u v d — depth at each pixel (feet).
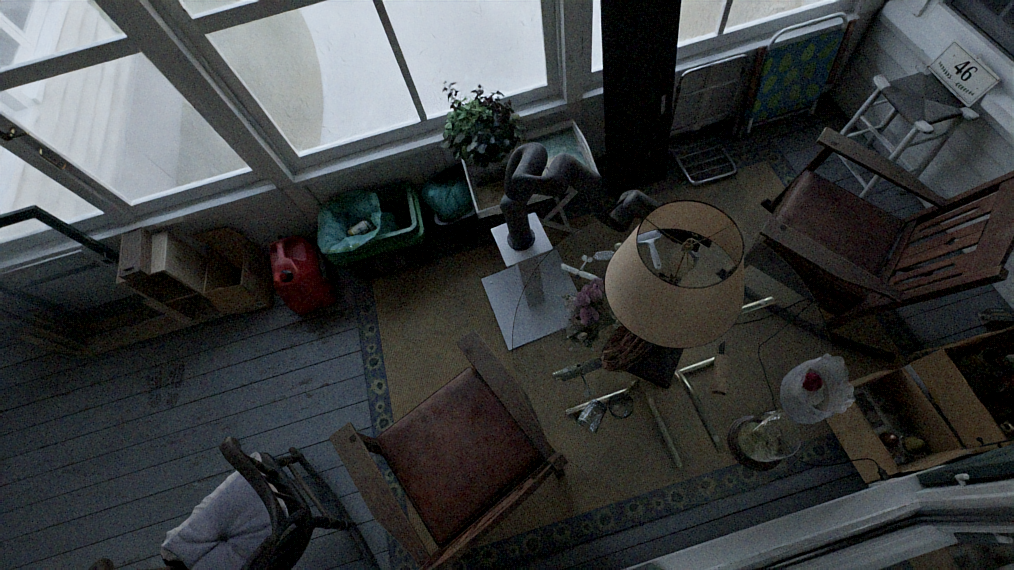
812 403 5.093
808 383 5.066
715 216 3.912
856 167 9.364
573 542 6.965
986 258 5.436
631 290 3.877
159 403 8.647
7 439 8.640
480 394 6.487
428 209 9.814
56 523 7.877
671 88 8.119
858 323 7.970
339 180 8.524
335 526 6.917
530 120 8.567
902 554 3.526
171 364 8.980
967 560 2.938
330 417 8.203
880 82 7.683
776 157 9.642
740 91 9.447
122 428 8.508
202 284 8.602
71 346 9.126
